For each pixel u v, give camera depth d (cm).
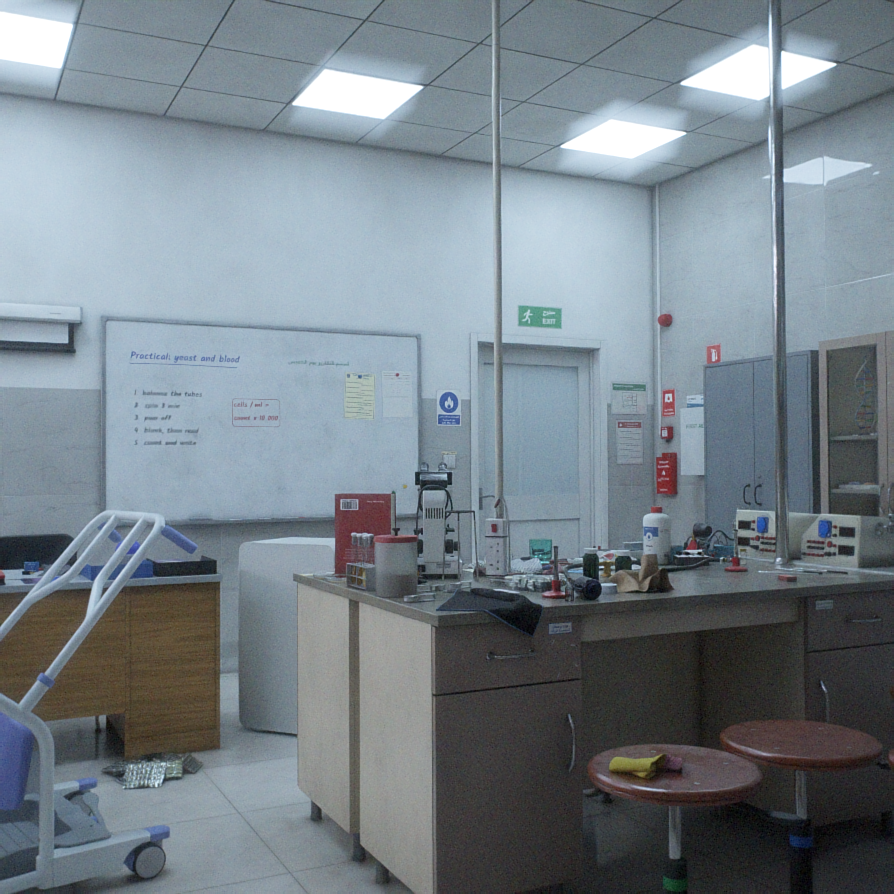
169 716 436.3
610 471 736.6
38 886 286.4
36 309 559.2
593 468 739.5
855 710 323.1
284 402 628.1
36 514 565.4
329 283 644.7
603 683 341.9
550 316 716.6
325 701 332.3
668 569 355.6
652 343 755.9
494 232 331.5
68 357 574.7
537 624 267.1
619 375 742.1
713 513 632.9
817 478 562.4
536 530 722.1
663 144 656.9
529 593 298.4
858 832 338.7
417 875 266.9
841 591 317.5
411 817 270.5
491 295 696.4
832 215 603.1
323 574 354.9
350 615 313.7
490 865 264.1
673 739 354.3
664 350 743.9
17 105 565.8
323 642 334.3
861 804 323.3
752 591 301.5
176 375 599.4
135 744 429.3
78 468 575.7
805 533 383.2
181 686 438.9
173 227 602.2
